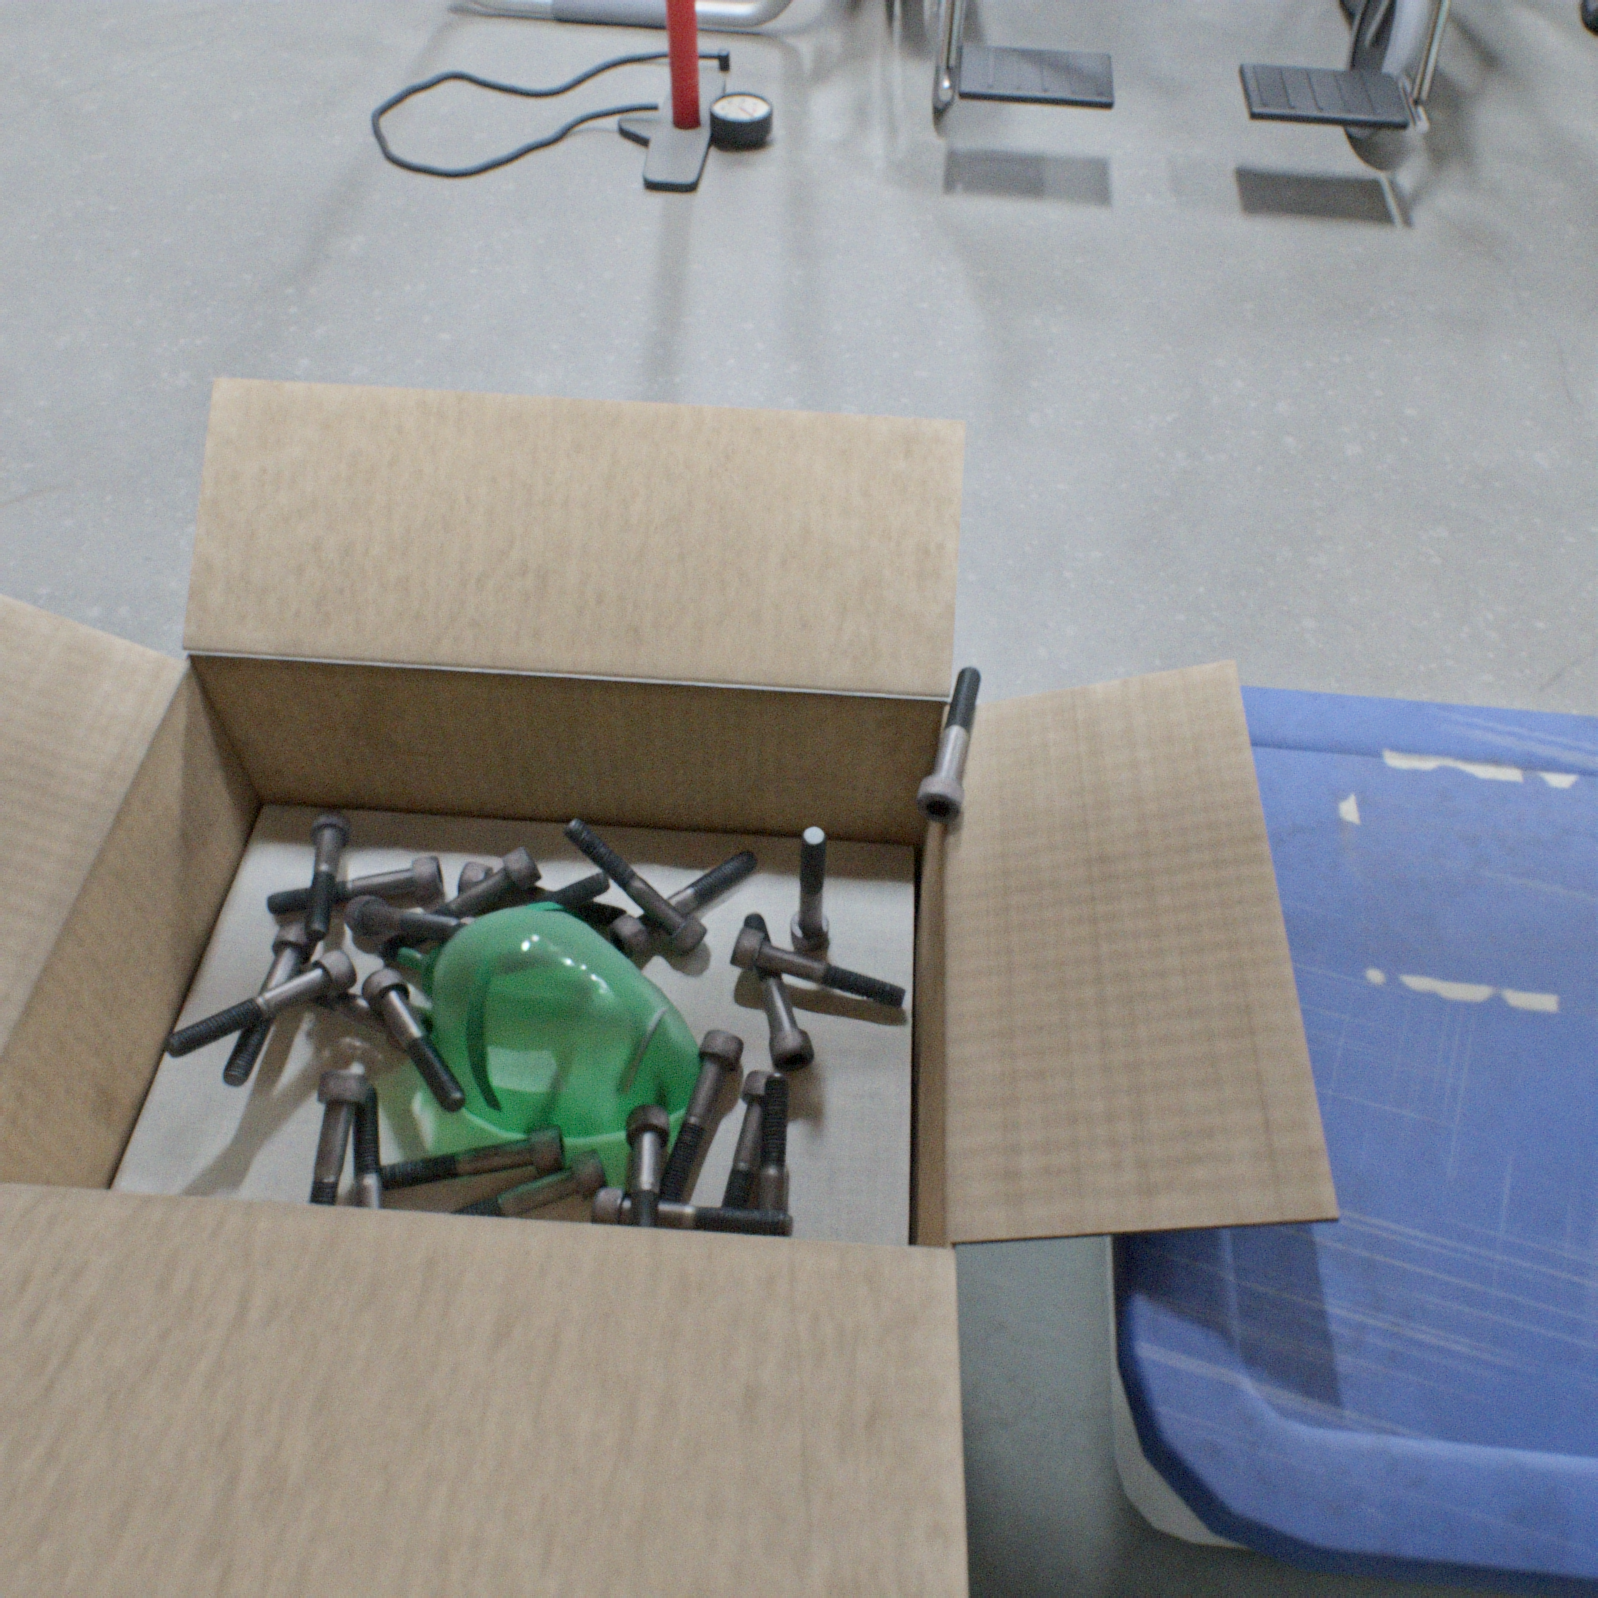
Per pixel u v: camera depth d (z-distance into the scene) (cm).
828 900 56.3
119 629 101.7
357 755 56.1
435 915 51.0
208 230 136.8
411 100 155.1
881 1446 33.3
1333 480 116.1
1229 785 44.8
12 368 121.6
